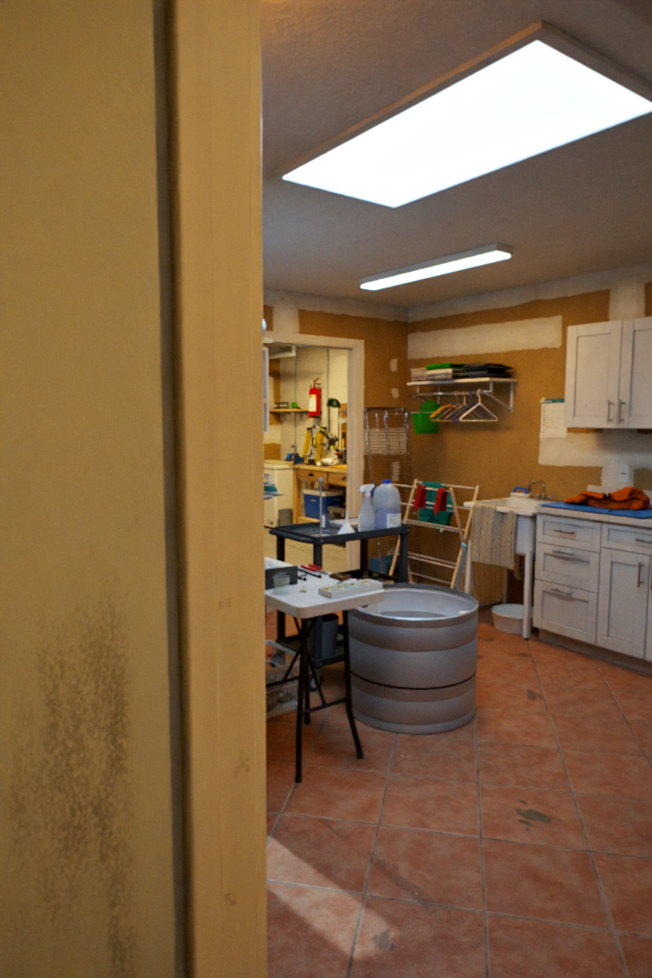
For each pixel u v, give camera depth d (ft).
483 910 6.461
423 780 8.778
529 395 16.189
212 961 1.676
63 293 1.380
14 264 1.321
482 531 15.126
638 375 12.887
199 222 1.481
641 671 12.578
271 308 16.686
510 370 16.597
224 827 1.676
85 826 1.509
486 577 17.631
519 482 16.585
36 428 1.372
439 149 7.938
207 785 1.622
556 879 6.900
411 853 7.304
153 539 1.545
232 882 1.705
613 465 14.541
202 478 1.541
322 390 28.019
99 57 1.381
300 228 11.359
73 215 1.378
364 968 5.776
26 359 1.349
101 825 1.532
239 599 1.643
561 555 13.568
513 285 16.154
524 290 16.120
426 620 9.864
